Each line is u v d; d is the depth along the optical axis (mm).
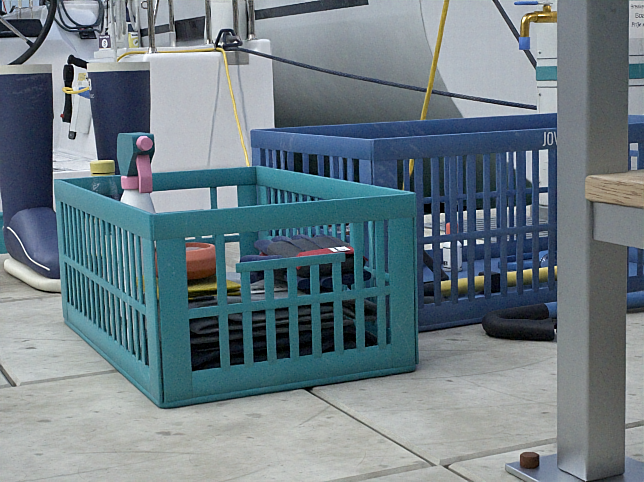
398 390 1203
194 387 1167
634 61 2280
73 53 5388
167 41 7024
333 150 1488
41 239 1865
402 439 1046
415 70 4693
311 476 954
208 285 1228
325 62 5344
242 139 4208
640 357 1306
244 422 1107
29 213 1918
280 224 1183
